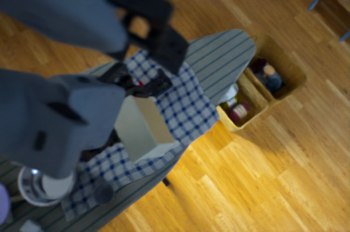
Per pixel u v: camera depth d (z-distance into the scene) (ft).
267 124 5.506
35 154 0.851
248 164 5.240
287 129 5.507
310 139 5.482
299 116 5.610
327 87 5.855
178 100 2.437
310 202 5.119
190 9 6.169
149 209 4.870
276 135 5.453
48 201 2.061
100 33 0.508
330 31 6.284
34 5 0.452
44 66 5.507
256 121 5.507
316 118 5.625
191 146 5.258
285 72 5.547
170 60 0.729
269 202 5.063
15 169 2.168
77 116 0.863
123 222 4.775
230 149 5.299
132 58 2.522
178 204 4.931
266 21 6.231
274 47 5.410
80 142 0.849
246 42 2.670
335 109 5.718
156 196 4.943
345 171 5.345
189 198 4.976
